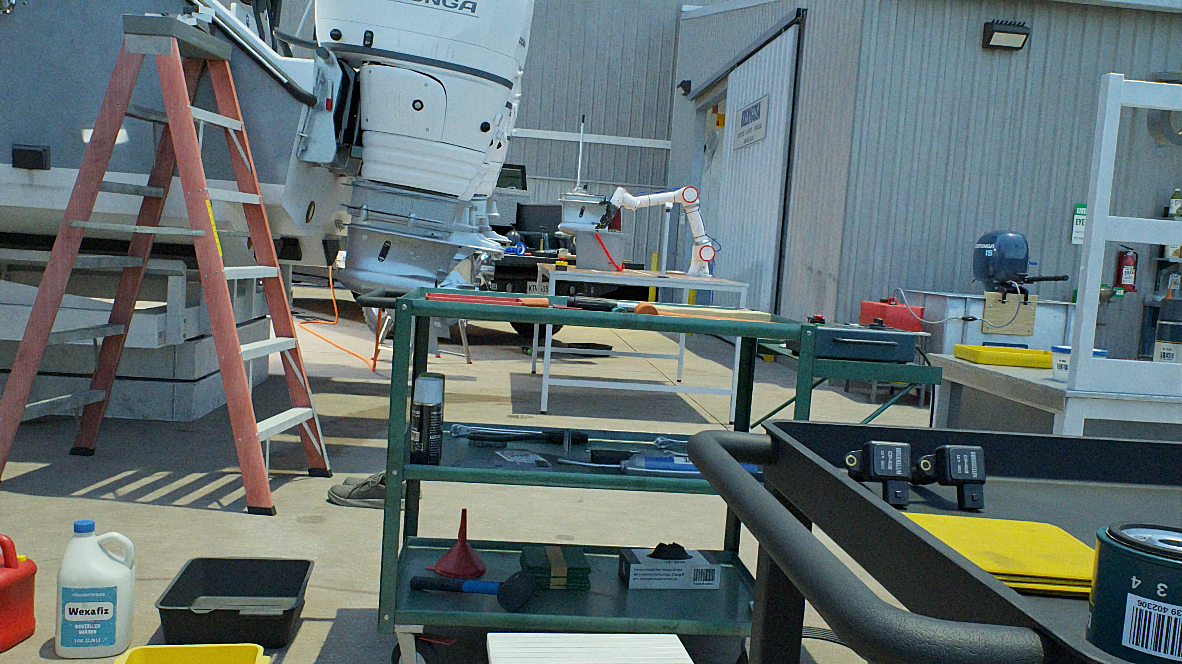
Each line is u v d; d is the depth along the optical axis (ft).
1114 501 3.377
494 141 16.806
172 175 13.220
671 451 8.714
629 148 57.716
